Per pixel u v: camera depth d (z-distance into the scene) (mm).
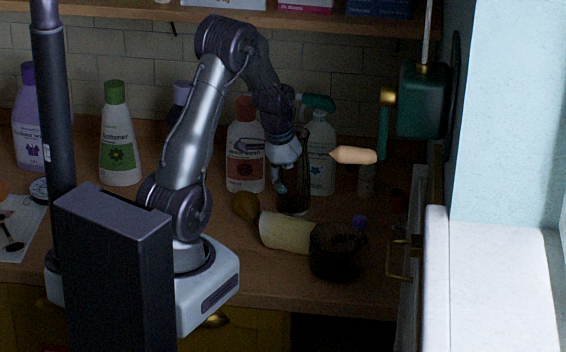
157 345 1700
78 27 2578
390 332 2665
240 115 2376
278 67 2564
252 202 2359
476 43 1319
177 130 1748
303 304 2146
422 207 1796
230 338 2236
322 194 2474
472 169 1414
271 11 2245
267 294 2148
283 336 2229
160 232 1606
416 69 1561
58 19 1580
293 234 2230
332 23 2202
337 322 2696
